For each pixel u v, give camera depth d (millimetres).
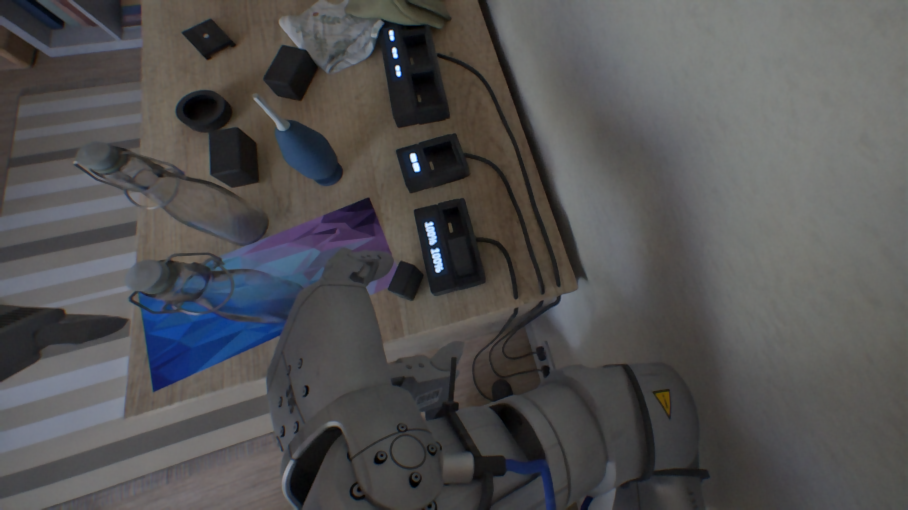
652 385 220
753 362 210
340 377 162
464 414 173
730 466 262
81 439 1133
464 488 140
